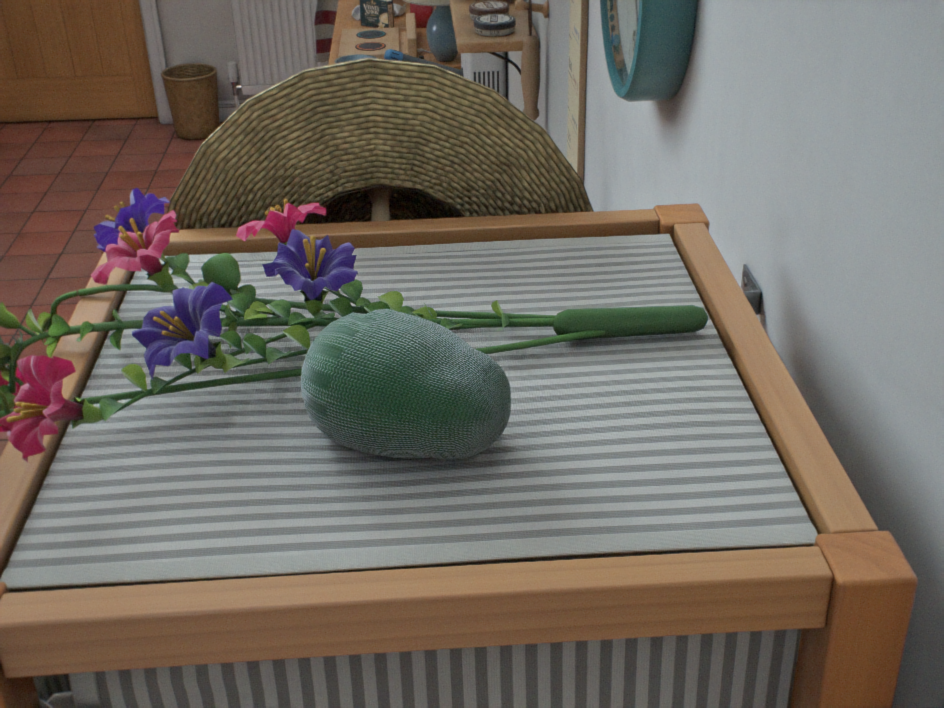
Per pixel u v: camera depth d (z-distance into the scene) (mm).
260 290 669
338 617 436
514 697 488
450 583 441
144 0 5167
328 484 509
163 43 5281
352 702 486
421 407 495
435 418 493
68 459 529
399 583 442
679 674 488
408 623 440
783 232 733
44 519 491
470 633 444
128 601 437
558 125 1861
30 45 5321
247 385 581
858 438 623
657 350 602
